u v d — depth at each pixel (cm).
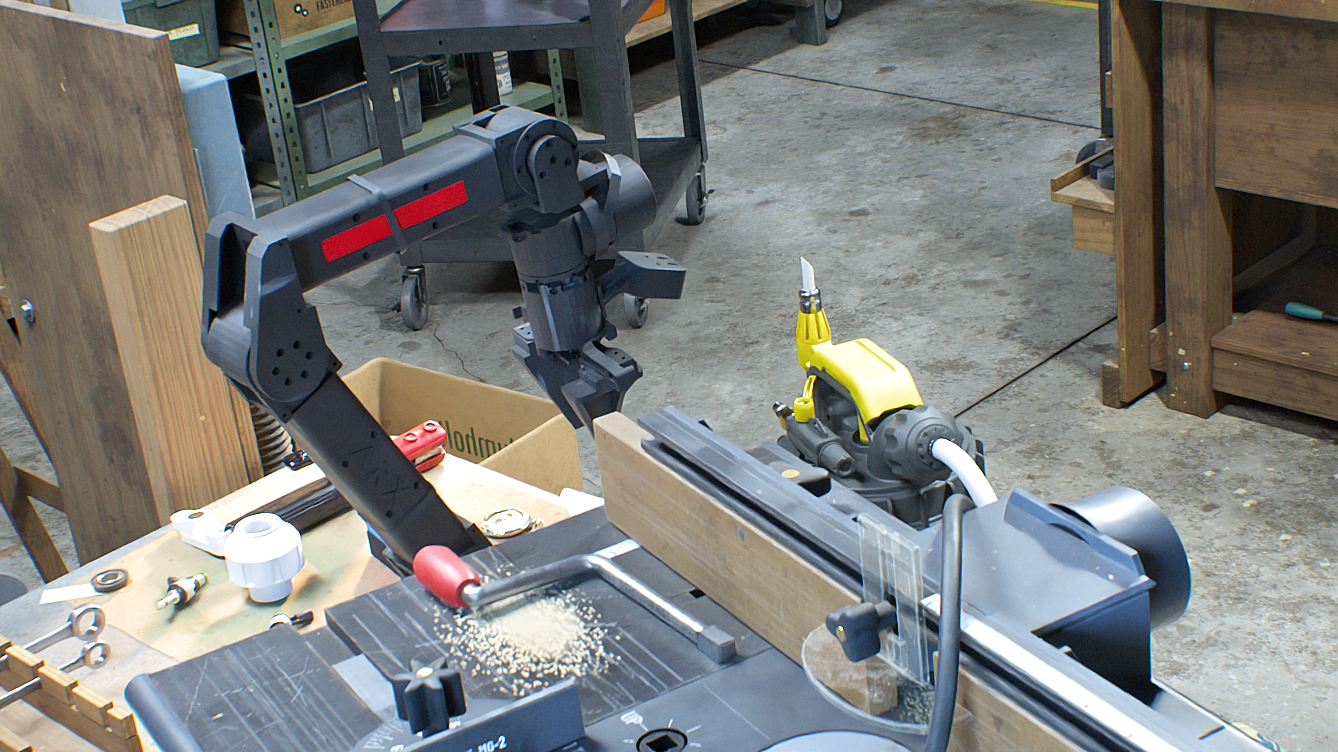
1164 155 385.6
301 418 153.5
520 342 173.7
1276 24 362.6
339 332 486.2
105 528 246.8
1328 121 362.6
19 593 346.0
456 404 331.1
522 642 108.6
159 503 213.7
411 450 208.1
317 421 154.4
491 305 490.9
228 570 190.4
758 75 629.4
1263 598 343.5
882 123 577.5
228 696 107.2
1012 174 531.1
